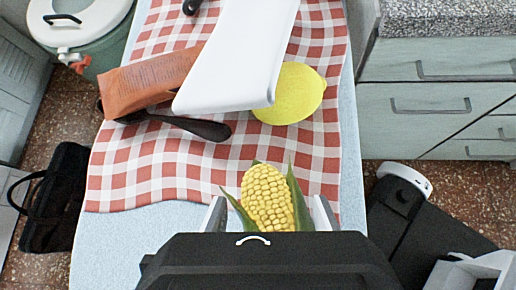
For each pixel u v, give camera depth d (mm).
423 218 940
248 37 305
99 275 318
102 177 360
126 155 370
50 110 1434
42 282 1126
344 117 365
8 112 1239
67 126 1389
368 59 486
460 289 683
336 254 120
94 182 359
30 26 800
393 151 977
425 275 878
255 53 281
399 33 393
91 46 790
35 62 1364
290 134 361
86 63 791
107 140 380
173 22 449
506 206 1085
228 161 354
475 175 1139
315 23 424
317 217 184
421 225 933
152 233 330
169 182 350
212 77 302
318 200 189
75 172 1062
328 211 174
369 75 533
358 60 535
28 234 923
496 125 733
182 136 373
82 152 1108
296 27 425
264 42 281
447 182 1138
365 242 128
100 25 776
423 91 582
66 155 1036
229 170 349
